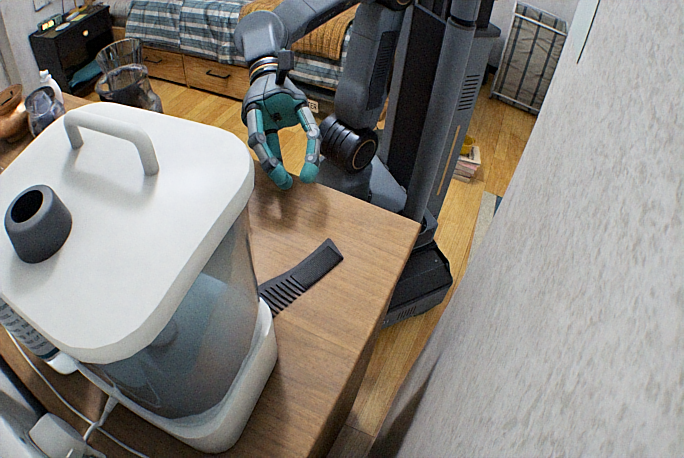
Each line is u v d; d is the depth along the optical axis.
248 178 0.210
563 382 0.137
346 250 0.508
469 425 0.246
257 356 0.332
